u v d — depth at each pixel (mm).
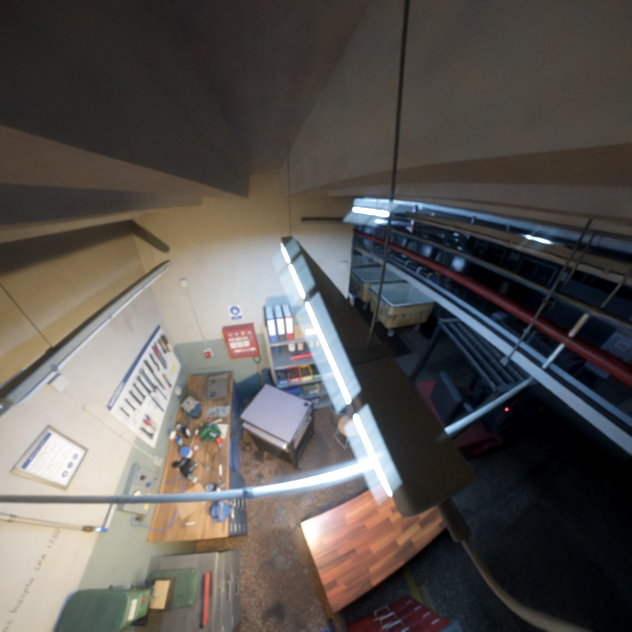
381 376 245
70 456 663
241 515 1540
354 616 975
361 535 1178
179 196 1073
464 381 3403
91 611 377
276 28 169
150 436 1358
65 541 489
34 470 486
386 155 233
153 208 791
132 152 136
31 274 614
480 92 92
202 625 631
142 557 825
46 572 375
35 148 65
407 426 182
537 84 62
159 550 980
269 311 2098
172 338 2237
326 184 516
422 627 642
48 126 60
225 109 388
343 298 433
